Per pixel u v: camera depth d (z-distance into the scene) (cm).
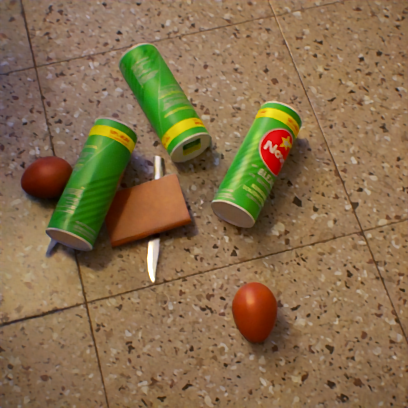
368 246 92.2
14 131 98.9
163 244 91.9
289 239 92.4
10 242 91.7
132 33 106.5
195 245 91.9
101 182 87.7
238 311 83.4
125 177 96.0
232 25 107.4
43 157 91.5
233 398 83.6
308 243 92.2
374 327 87.5
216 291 89.2
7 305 88.1
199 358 85.6
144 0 109.2
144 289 89.2
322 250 91.8
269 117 92.9
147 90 95.0
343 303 88.8
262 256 91.4
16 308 88.0
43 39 105.8
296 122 93.9
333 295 89.2
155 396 83.6
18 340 86.3
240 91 102.2
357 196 95.2
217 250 91.6
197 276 90.1
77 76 103.0
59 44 105.4
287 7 109.0
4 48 105.0
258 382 84.5
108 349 85.9
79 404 83.1
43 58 104.3
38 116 100.0
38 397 83.4
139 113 100.4
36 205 94.0
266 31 107.0
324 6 109.2
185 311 88.1
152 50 97.7
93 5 108.7
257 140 91.4
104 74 103.2
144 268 90.4
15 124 99.4
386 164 97.4
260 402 83.5
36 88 102.0
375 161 97.6
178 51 105.2
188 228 92.9
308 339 86.8
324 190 95.6
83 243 87.5
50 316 87.6
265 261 91.1
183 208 90.8
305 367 85.3
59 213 86.0
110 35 106.2
